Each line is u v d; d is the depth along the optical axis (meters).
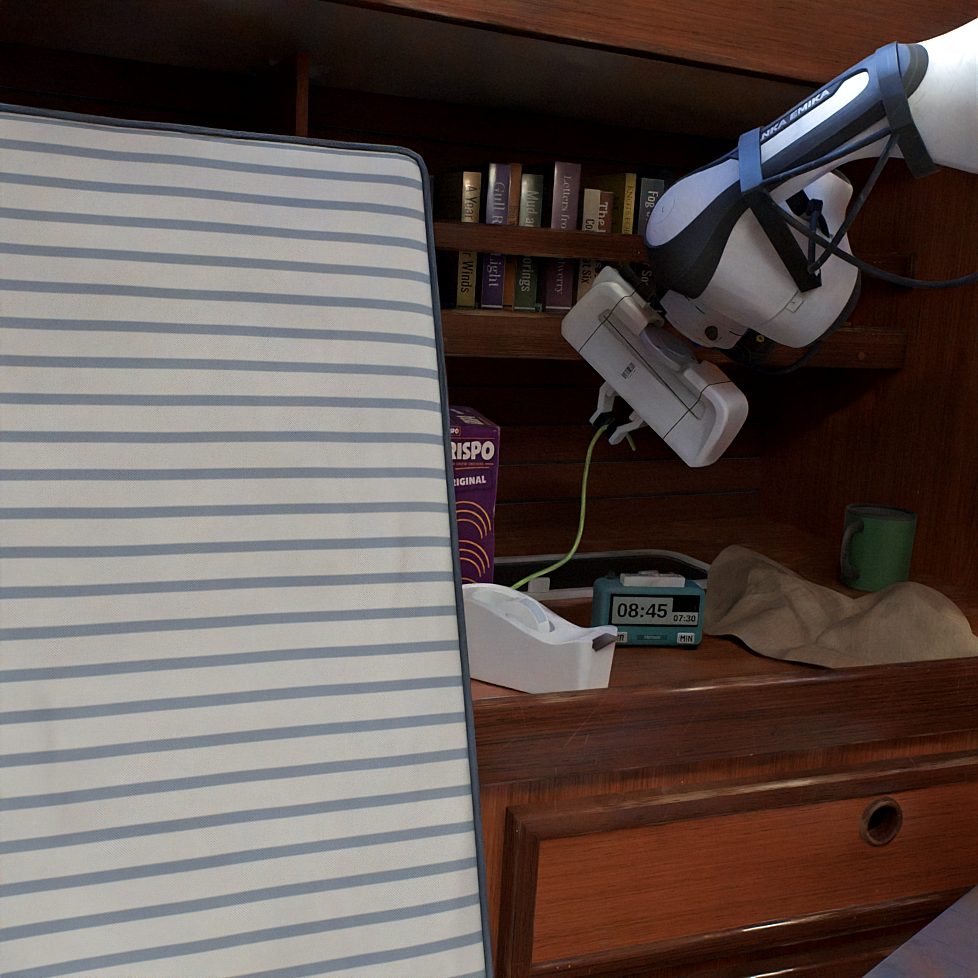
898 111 0.822
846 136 0.850
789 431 1.819
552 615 1.061
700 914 0.999
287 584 0.718
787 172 0.869
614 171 1.724
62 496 0.679
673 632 1.164
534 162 1.661
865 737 1.026
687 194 0.943
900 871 1.077
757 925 1.021
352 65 1.344
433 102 1.584
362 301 0.773
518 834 0.910
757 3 1.177
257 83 1.400
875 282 1.642
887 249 1.619
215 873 0.673
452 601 0.768
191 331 0.724
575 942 0.956
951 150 0.834
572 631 1.043
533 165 1.451
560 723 0.908
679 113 1.571
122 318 0.709
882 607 1.167
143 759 0.667
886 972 0.904
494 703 0.887
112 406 0.698
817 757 1.034
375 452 0.757
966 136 0.822
